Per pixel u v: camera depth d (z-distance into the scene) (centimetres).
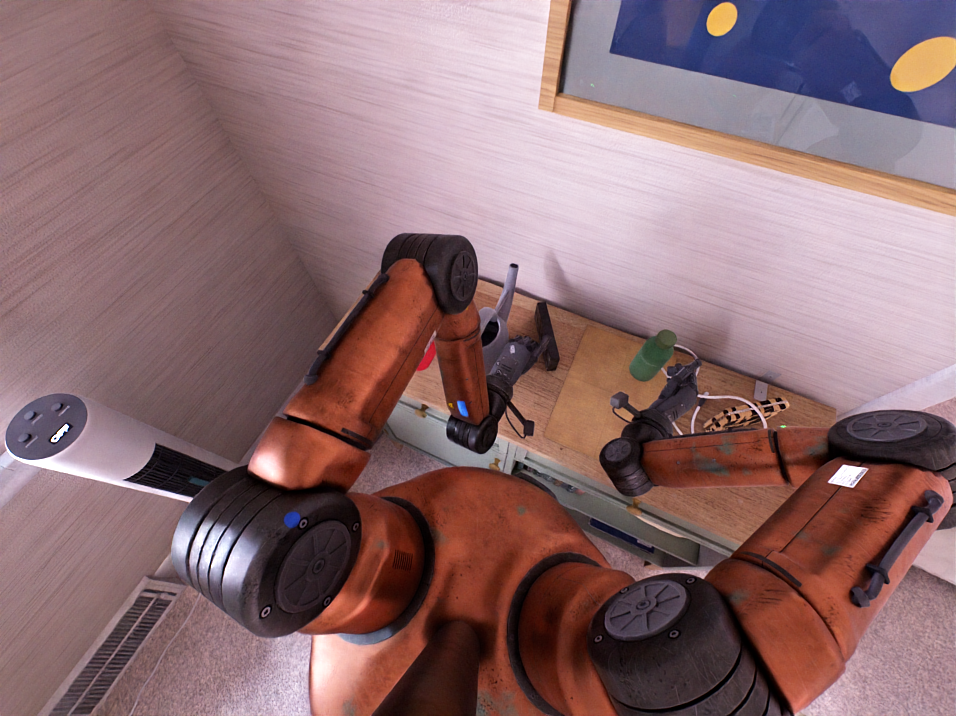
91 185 77.0
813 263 61.1
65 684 111.8
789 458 45.0
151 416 106.8
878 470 36.0
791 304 68.6
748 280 68.4
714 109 49.3
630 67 49.5
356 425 34.8
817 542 31.5
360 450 35.6
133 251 88.0
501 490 49.7
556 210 73.7
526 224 79.6
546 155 65.5
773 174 53.6
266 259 122.8
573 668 32.5
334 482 33.7
